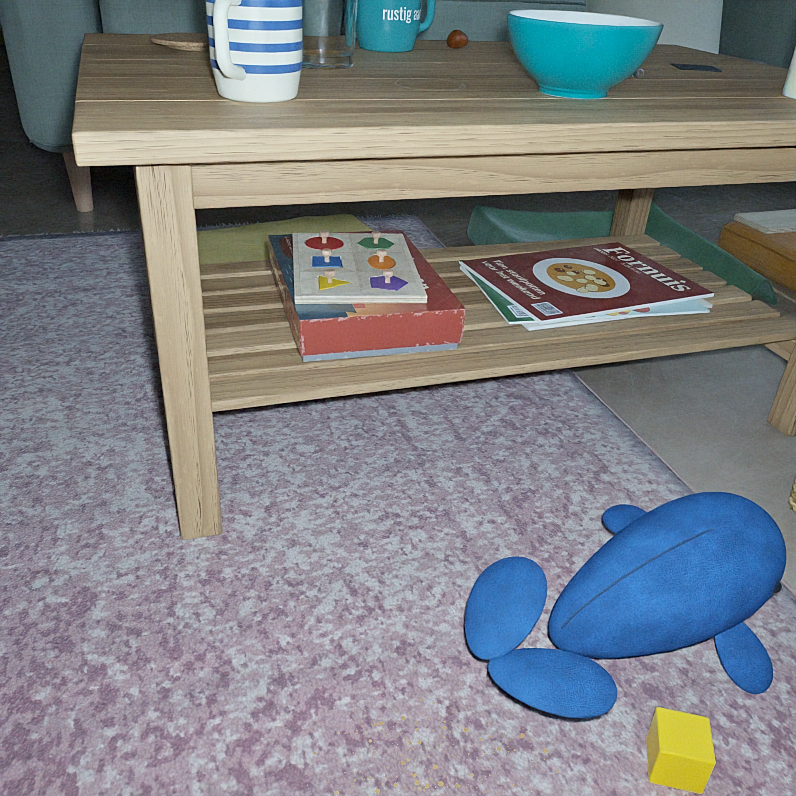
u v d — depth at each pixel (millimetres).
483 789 568
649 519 665
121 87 669
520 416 1015
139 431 944
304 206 1760
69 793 551
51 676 635
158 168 588
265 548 777
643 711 632
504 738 605
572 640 628
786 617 729
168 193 600
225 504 833
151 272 628
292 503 840
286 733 600
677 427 1022
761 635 708
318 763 580
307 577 745
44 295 1268
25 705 611
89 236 1513
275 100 645
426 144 606
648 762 588
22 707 609
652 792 572
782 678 668
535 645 686
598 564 646
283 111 618
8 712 605
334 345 844
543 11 793
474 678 653
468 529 816
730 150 763
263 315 946
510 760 589
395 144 598
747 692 653
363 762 582
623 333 969
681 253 1517
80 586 722
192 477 743
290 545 783
